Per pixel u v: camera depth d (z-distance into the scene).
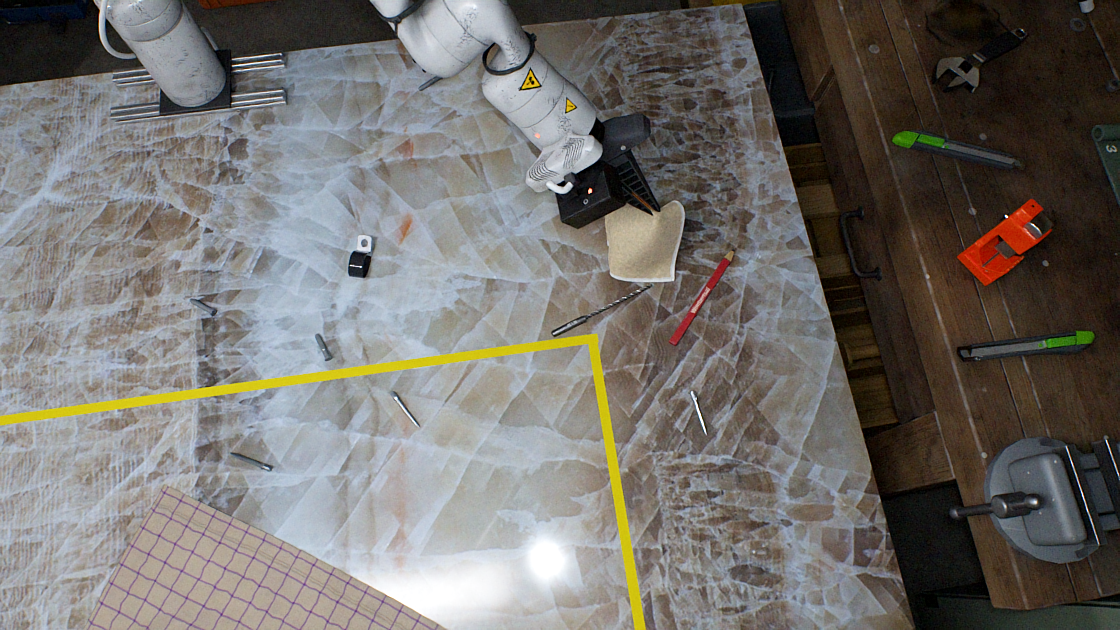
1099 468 0.809
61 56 2.045
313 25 2.095
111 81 1.112
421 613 0.885
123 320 0.992
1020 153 0.994
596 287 1.023
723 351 0.998
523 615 0.887
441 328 0.999
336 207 1.053
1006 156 0.984
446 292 1.016
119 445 0.939
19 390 0.958
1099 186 0.981
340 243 1.035
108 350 0.978
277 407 0.960
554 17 2.123
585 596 0.895
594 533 0.919
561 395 0.974
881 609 0.898
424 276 1.022
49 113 1.092
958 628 1.407
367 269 1.022
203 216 1.044
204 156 1.074
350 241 1.037
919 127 1.003
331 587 0.890
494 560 0.906
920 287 0.949
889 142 0.994
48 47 2.053
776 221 1.062
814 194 1.655
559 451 0.950
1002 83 1.030
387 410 0.962
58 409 0.951
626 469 0.945
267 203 1.052
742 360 0.995
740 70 1.144
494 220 1.052
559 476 0.940
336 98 1.110
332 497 0.925
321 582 0.891
